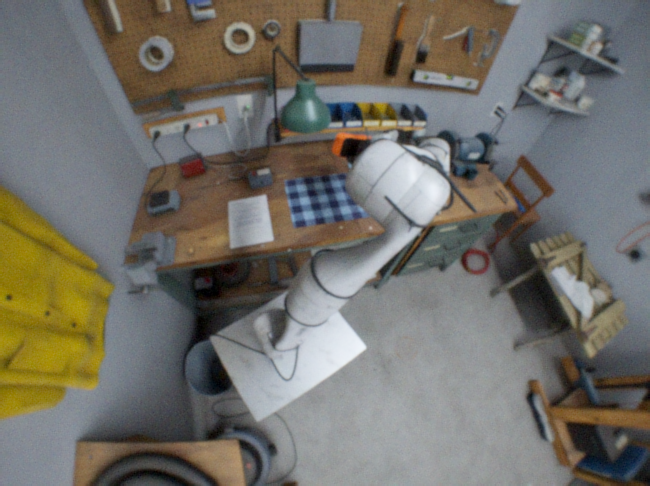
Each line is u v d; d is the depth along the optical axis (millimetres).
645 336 862
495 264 1889
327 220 957
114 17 517
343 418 1235
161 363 929
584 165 1205
